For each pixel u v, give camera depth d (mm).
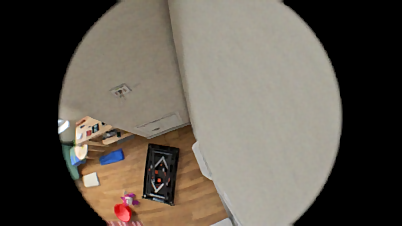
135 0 195
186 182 1617
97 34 225
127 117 881
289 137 64
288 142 66
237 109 134
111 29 244
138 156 1709
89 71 332
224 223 1281
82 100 438
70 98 363
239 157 181
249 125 118
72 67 252
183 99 1014
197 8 112
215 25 98
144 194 1454
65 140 1207
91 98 473
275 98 69
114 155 1616
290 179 68
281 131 72
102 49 291
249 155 140
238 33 75
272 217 103
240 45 80
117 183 1515
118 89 540
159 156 1728
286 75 52
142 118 1028
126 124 993
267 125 87
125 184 1527
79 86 354
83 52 242
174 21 273
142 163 1676
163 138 1828
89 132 1011
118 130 1635
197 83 299
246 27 63
